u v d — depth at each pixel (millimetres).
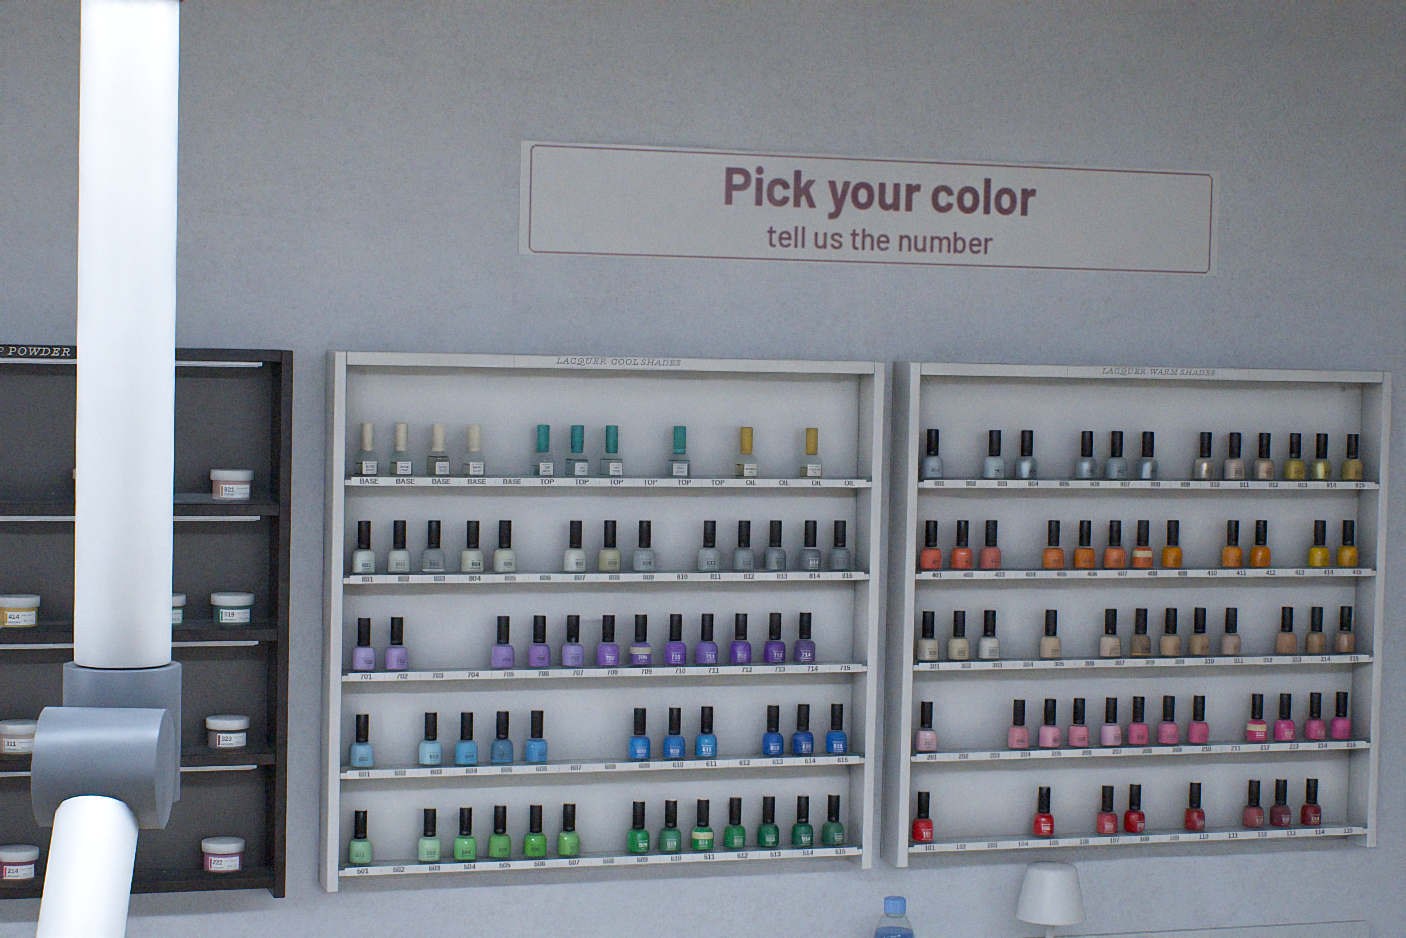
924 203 3954
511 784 3798
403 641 3739
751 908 3934
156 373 1439
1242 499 4131
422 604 3745
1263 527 4103
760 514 3891
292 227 3673
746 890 3930
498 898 3815
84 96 1432
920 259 3957
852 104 3914
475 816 3784
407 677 3682
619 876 3868
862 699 3907
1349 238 4178
